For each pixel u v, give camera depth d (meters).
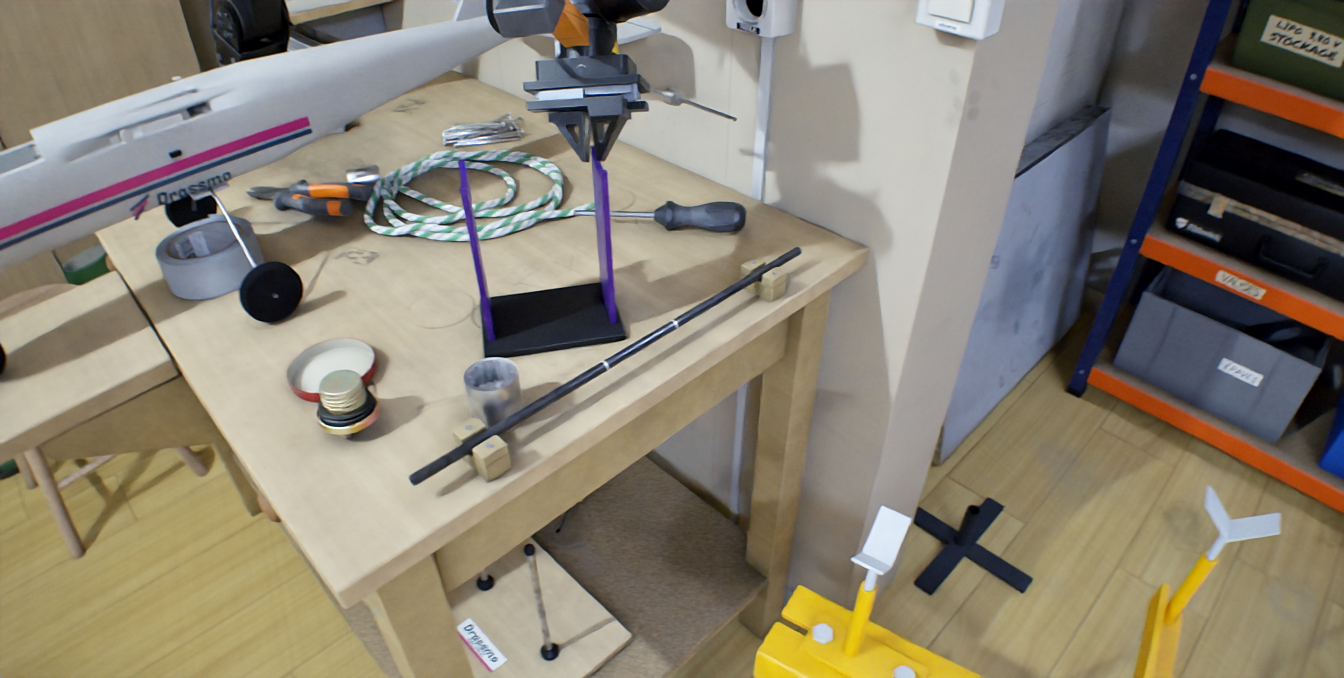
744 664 1.341
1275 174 1.459
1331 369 1.753
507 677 1.108
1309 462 1.560
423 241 0.916
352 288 0.837
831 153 0.893
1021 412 1.845
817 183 0.928
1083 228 1.922
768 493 1.149
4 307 1.435
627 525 1.347
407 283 0.844
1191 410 1.698
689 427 1.391
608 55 0.661
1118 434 1.781
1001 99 0.812
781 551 1.237
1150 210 1.560
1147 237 1.590
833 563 1.255
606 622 1.180
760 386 1.186
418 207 0.984
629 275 0.856
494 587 1.229
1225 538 0.746
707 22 0.938
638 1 0.622
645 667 1.138
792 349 0.966
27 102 1.595
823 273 0.858
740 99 0.956
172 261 0.802
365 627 1.187
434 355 0.744
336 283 0.845
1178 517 1.580
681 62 1.001
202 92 0.735
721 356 0.768
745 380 0.935
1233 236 1.503
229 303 0.817
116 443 0.739
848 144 0.870
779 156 0.952
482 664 1.124
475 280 0.849
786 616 0.887
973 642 1.367
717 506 1.445
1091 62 1.745
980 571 1.489
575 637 1.160
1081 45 1.645
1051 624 1.391
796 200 0.964
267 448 0.645
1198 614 1.393
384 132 1.180
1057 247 1.819
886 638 0.860
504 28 0.555
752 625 1.374
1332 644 1.319
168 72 1.798
